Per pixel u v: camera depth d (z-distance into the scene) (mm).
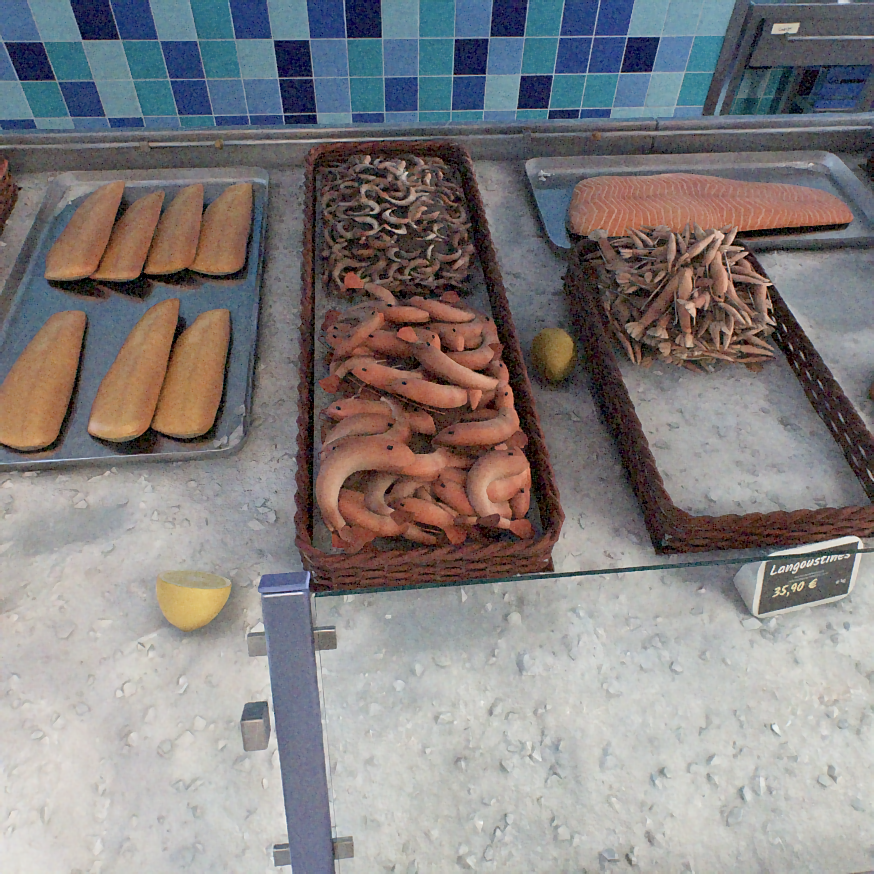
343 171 939
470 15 2050
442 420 647
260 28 2017
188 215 920
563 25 2098
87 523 647
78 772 527
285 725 408
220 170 1007
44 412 705
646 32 2138
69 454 694
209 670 558
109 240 899
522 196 1016
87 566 613
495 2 2032
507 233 963
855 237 944
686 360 764
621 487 684
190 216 918
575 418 746
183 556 624
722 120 1073
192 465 690
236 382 764
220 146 991
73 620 582
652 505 639
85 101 2114
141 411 696
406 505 581
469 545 577
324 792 424
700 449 694
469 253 841
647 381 755
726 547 640
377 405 649
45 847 509
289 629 392
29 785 522
